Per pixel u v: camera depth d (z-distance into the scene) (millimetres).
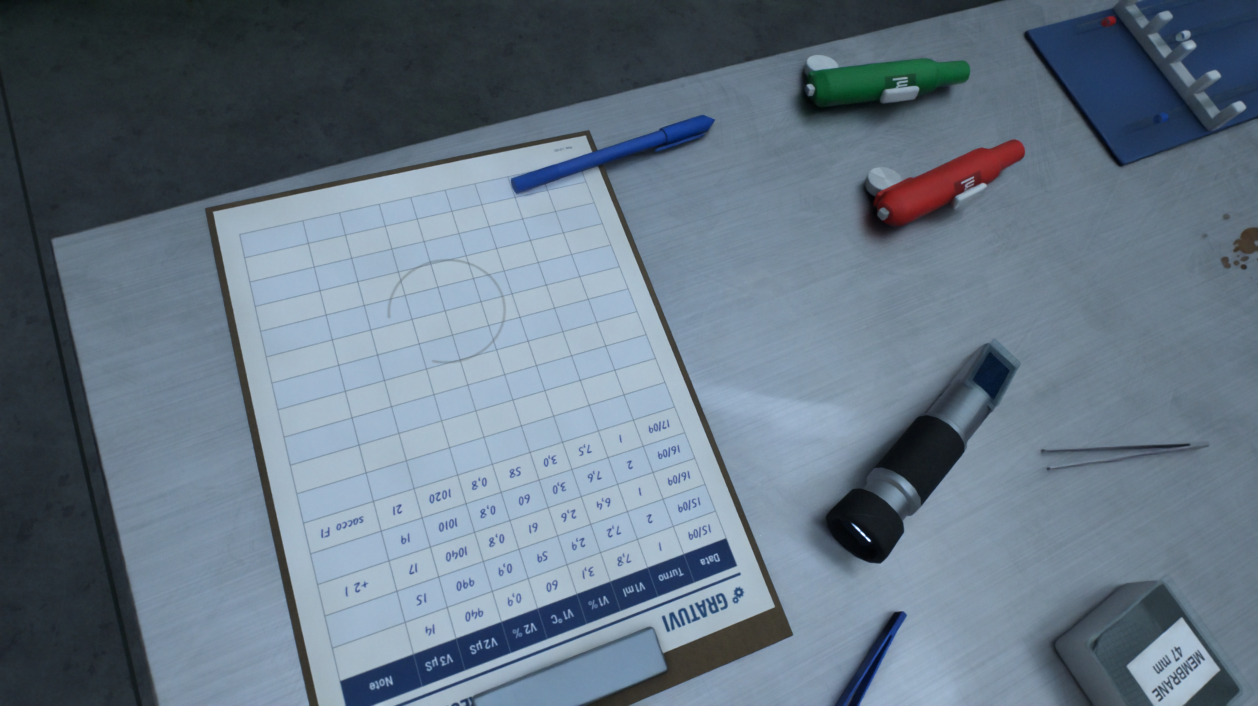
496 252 434
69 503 1109
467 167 452
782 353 447
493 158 457
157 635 339
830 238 484
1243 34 633
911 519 423
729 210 478
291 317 400
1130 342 495
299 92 1436
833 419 437
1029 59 580
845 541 406
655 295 442
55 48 1382
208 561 354
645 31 1642
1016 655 404
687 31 1663
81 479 1124
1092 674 390
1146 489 456
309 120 1417
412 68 1501
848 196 499
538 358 415
